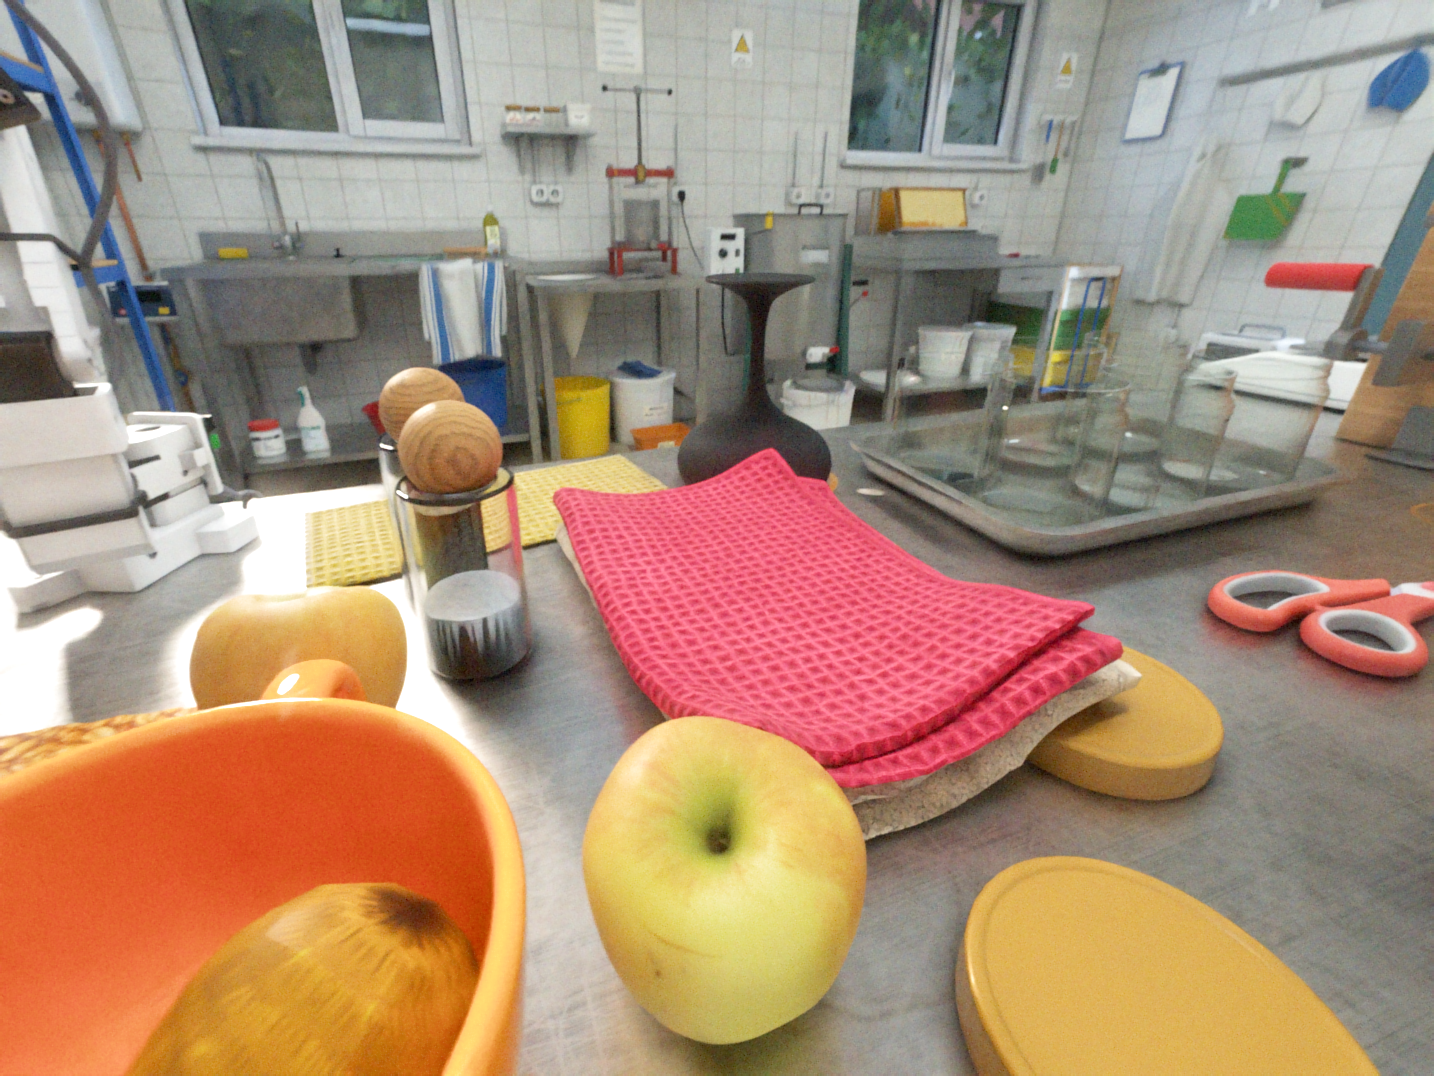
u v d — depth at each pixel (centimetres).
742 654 27.1
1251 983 16.6
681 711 22.5
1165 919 17.9
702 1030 14.0
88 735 24.6
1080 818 22.8
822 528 38.0
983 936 17.4
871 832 21.6
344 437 289.3
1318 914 19.9
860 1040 16.7
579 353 341.6
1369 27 282.7
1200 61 336.7
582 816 22.9
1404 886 20.9
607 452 324.6
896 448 55.6
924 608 29.1
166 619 34.3
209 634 21.9
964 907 19.9
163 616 34.6
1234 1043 15.4
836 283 308.2
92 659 31.3
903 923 19.4
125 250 262.4
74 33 221.4
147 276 263.3
